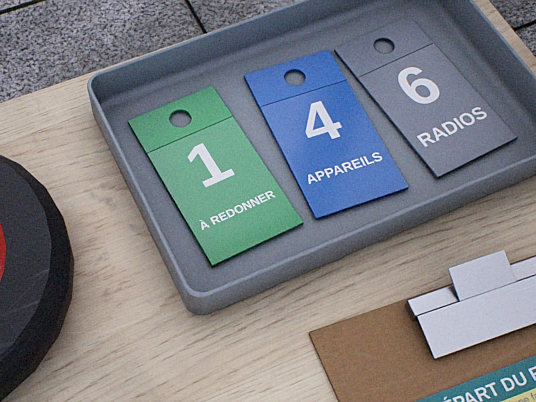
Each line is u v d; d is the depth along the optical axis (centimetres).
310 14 61.7
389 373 49.6
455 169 56.3
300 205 55.4
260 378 49.9
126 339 51.3
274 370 50.2
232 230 54.1
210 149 57.3
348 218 54.9
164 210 55.4
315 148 57.2
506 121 58.5
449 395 48.8
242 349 50.8
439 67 60.5
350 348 50.4
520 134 57.9
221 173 56.3
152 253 54.2
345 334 50.9
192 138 57.7
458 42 62.1
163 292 52.8
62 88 61.0
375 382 49.4
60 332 51.6
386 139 57.9
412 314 50.9
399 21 62.7
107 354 50.8
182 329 51.6
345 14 63.3
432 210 53.1
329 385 49.6
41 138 58.8
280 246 53.9
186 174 56.3
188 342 51.1
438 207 53.1
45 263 49.3
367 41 61.8
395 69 60.4
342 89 59.6
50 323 48.6
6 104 60.3
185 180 56.1
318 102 59.1
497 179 53.5
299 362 50.4
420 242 54.3
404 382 49.4
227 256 53.2
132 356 50.7
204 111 58.9
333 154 56.9
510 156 57.1
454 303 50.6
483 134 57.5
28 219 50.8
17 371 47.4
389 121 58.7
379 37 61.9
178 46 58.3
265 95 59.5
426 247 54.1
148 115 58.8
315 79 60.1
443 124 58.0
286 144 57.4
